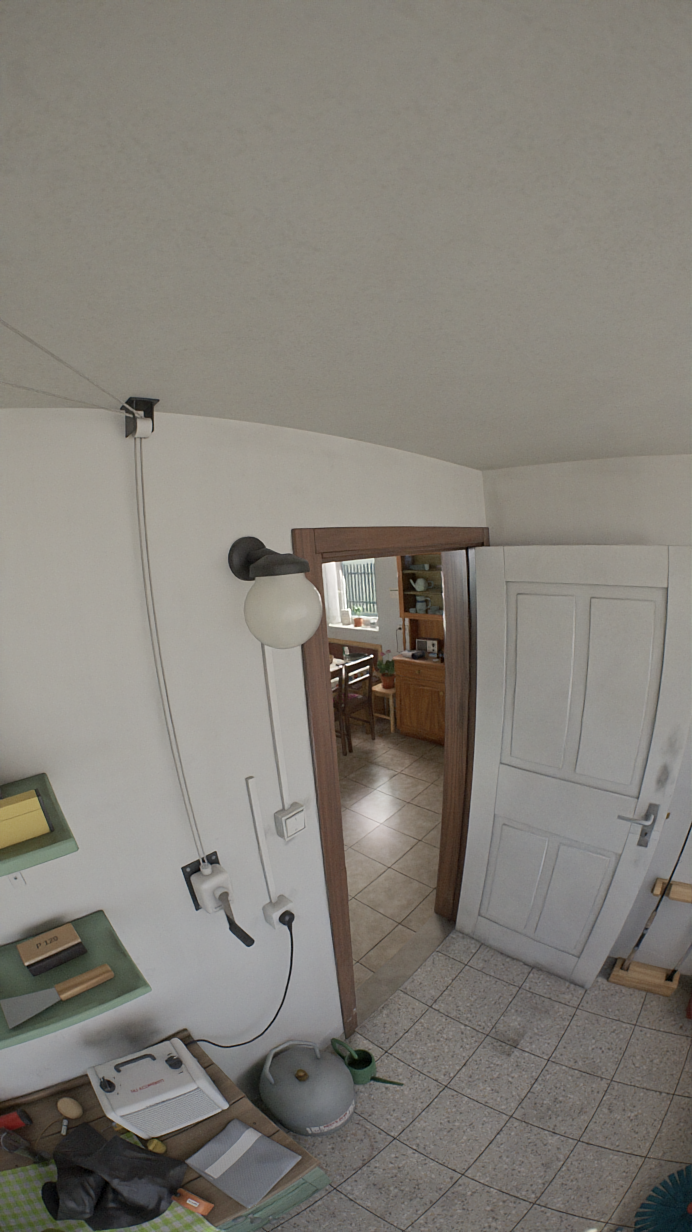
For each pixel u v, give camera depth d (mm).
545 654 1271
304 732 907
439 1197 353
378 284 326
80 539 560
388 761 3673
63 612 549
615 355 424
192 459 681
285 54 73
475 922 1605
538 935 1340
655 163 100
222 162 155
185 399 591
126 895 611
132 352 404
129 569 621
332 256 278
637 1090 525
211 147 139
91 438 553
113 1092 352
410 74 86
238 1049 782
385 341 455
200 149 139
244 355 468
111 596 602
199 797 726
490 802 1500
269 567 665
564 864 1255
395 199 203
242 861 799
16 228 155
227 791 770
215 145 138
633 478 1075
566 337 402
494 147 136
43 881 505
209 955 733
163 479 648
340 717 3802
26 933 465
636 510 1090
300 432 847
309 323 401
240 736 788
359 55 75
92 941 491
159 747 669
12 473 474
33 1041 409
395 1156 564
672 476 977
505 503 1427
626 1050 735
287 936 902
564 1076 739
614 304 302
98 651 591
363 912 1936
